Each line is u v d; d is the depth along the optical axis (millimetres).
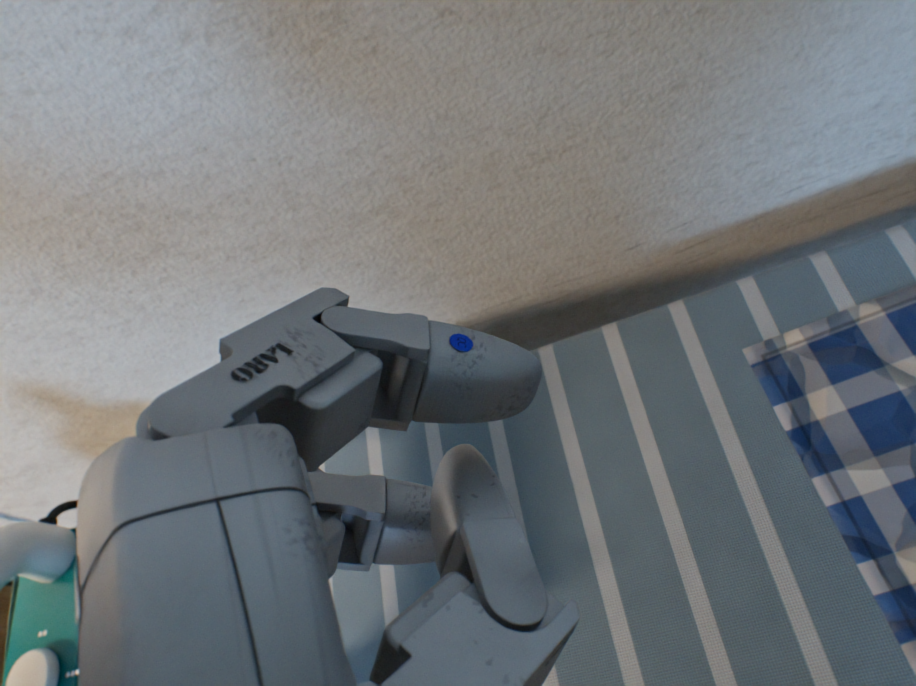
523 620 145
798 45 367
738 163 436
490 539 160
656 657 377
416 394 171
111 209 388
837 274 433
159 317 474
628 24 341
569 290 523
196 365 529
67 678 439
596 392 458
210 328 493
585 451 443
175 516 111
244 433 126
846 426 392
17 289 429
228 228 414
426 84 352
